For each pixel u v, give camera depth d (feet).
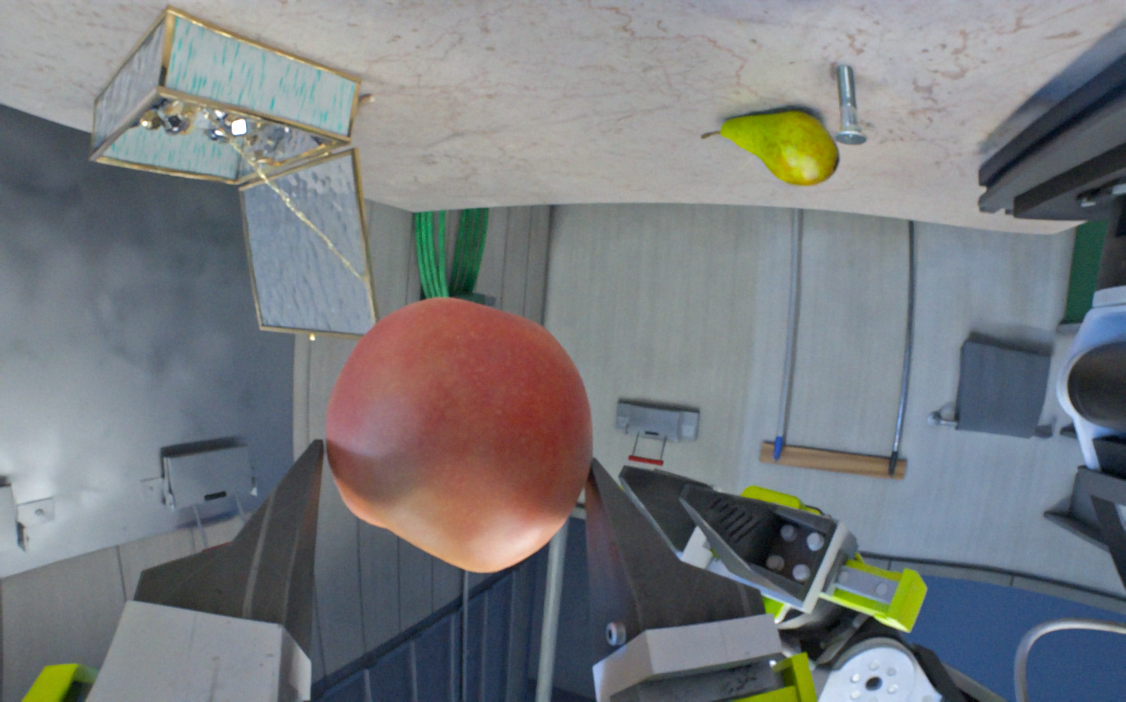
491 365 0.439
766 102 1.114
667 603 0.402
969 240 5.378
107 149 1.119
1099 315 0.810
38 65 0.944
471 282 5.743
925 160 1.195
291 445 4.243
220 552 0.344
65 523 2.478
